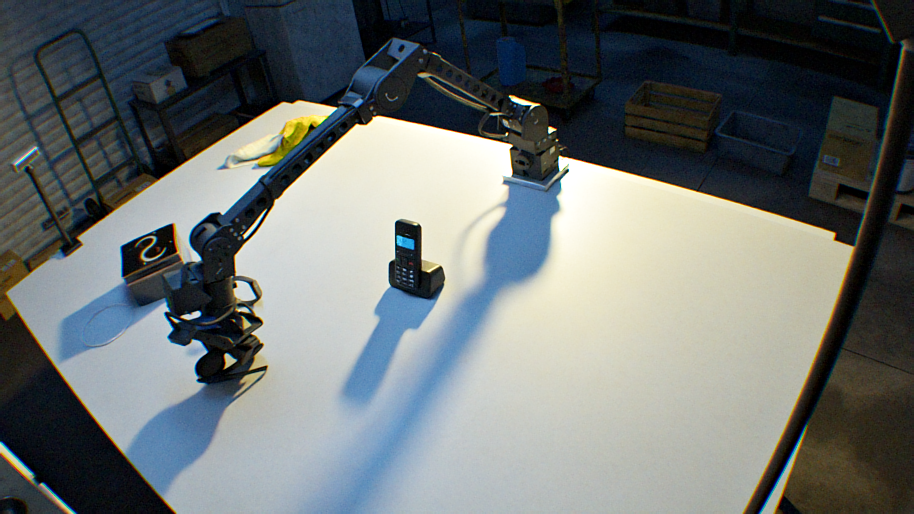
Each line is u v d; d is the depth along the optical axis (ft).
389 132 5.648
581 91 11.293
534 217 4.273
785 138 9.414
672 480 2.562
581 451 2.780
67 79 10.172
